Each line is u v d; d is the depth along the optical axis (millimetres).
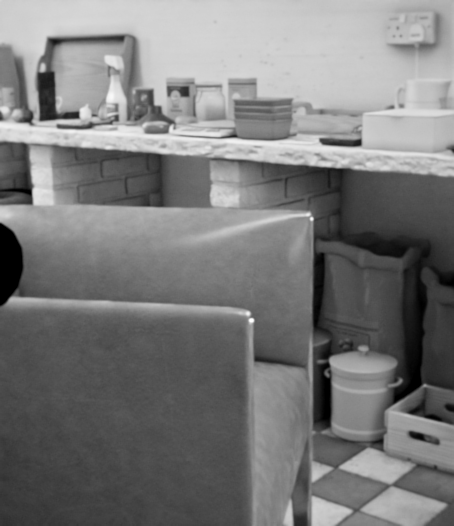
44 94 3203
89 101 3493
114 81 3044
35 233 1738
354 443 2448
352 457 2366
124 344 1106
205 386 1098
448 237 2723
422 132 2143
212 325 1083
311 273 1722
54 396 1136
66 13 3583
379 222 2863
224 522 1135
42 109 3202
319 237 2876
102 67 3462
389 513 2075
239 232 1692
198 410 1107
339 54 2843
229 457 1115
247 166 2537
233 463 1116
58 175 3032
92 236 1709
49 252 1706
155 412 1116
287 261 1690
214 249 1677
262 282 1681
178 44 3250
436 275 2532
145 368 1106
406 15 2637
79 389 1128
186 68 3247
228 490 1124
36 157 3040
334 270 2687
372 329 2622
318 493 2173
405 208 2796
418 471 2276
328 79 2885
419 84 2458
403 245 2752
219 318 1082
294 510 1851
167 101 3141
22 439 1157
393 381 2452
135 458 1134
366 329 2630
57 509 1171
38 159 3036
